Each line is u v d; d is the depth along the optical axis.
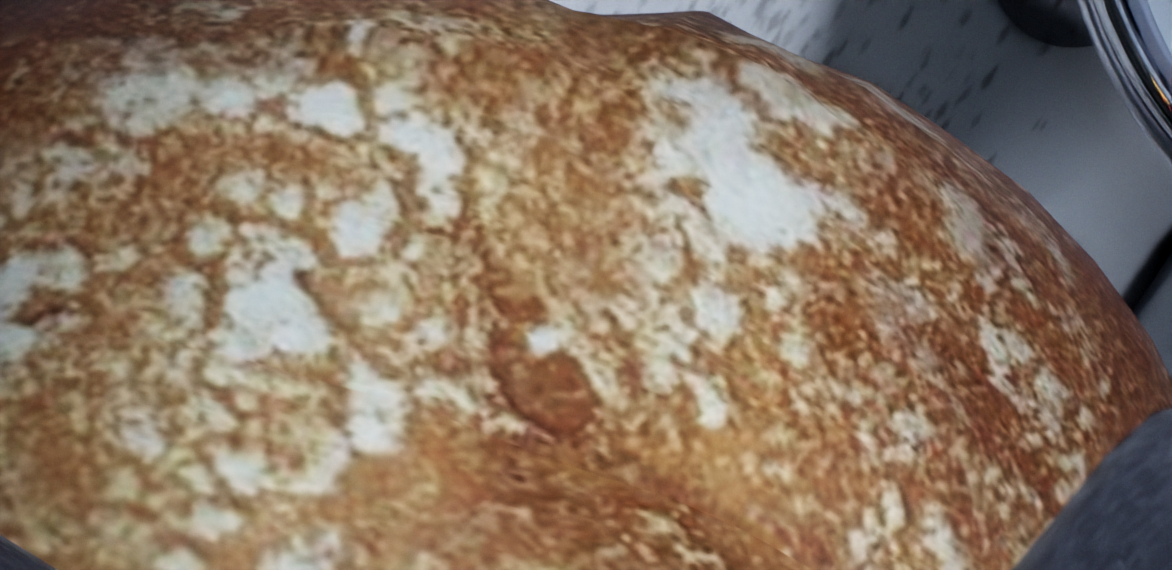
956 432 0.137
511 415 0.131
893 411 0.136
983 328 0.143
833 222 0.142
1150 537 0.063
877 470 0.134
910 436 0.136
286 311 0.132
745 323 0.136
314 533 0.126
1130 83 0.242
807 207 0.142
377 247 0.135
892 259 0.143
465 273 0.135
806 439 0.134
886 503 0.134
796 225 0.141
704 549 0.129
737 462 0.132
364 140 0.139
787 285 0.138
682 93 0.144
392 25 0.143
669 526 0.129
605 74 0.143
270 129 0.139
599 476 0.130
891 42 0.272
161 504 0.127
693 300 0.136
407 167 0.138
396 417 0.130
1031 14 0.280
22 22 0.146
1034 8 0.280
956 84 0.280
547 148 0.140
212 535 0.126
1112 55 0.243
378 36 0.142
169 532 0.126
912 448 0.136
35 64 0.142
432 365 0.131
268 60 0.141
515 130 0.140
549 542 0.127
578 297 0.135
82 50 0.142
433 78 0.141
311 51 0.142
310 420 0.129
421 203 0.137
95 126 0.138
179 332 0.131
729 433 0.133
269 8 0.145
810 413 0.134
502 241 0.137
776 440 0.133
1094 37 0.244
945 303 0.143
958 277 0.144
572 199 0.138
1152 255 0.311
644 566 0.127
